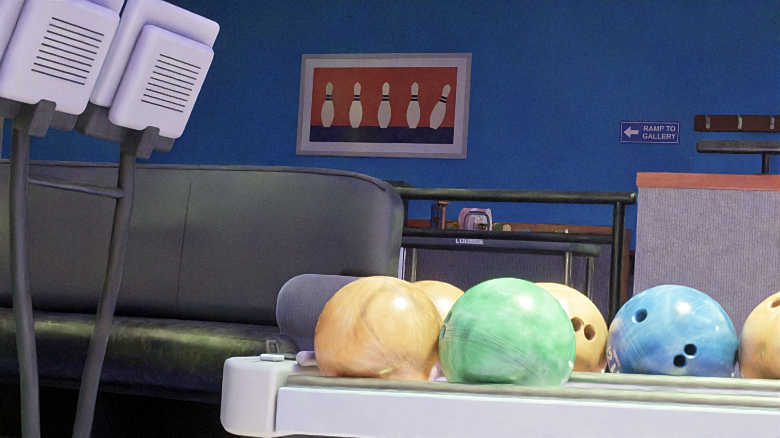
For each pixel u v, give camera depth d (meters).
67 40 2.564
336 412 2.258
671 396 2.091
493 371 2.208
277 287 4.226
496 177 8.876
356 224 4.115
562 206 8.708
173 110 2.955
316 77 9.371
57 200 4.587
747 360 2.320
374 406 2.235
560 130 8.746
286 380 2.336
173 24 2.895
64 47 2.565
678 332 2.332
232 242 4.327
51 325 3.960
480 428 2.169
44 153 10.122
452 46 9.043
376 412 2.233
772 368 2.276
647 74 8.571
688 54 8.489
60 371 3.939
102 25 2.635
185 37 2.918
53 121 2.677
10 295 4.584
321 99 9.346
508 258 7.349
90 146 9.985
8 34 2.476
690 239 4.242
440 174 9.013
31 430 2.649
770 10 8.331
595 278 7.174
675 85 8.505
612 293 4.558
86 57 2.629
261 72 9.531
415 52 9.133
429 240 5.181
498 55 8.926
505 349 2.201
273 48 9.510
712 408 2.052
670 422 2.065
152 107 2.884
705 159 8.409
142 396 4.299
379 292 2.322
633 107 8.589
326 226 4.176
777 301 2.335
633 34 8.620
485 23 8.973
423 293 2.375
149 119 2.892
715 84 8.418
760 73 8.327
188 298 4.366
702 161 8.415
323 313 2.358
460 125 8.979
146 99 2.854
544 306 2.241
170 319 4.290
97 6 2.614
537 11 8.852
